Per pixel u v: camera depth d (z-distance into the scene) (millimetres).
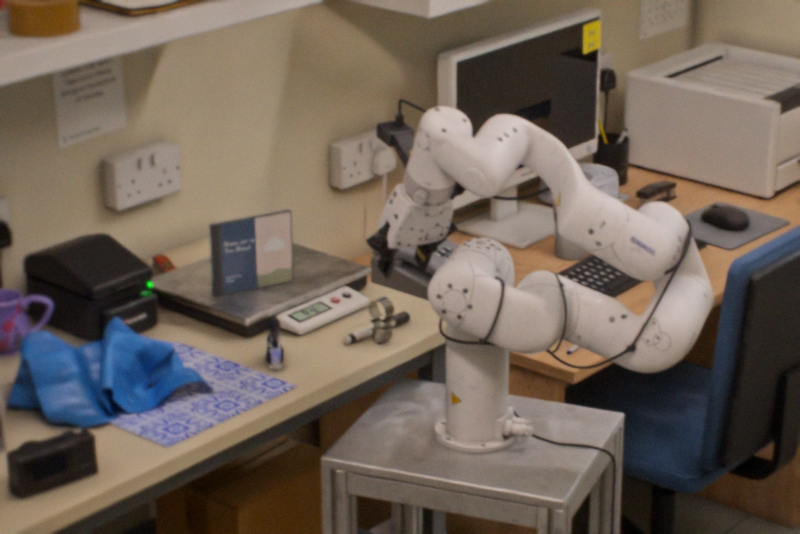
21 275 3201
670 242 2758
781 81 4426
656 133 4359
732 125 4228
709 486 4511
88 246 3117
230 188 3547
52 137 3182
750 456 3799
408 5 3430
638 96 4360
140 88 3310
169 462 2709
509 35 3865
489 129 2792
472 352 2878
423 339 3114
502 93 3864
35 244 3209
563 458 2913
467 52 3747
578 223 2748
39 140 3162
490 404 2915
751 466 3819
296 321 3117
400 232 2888
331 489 2918
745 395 3577
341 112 3742
